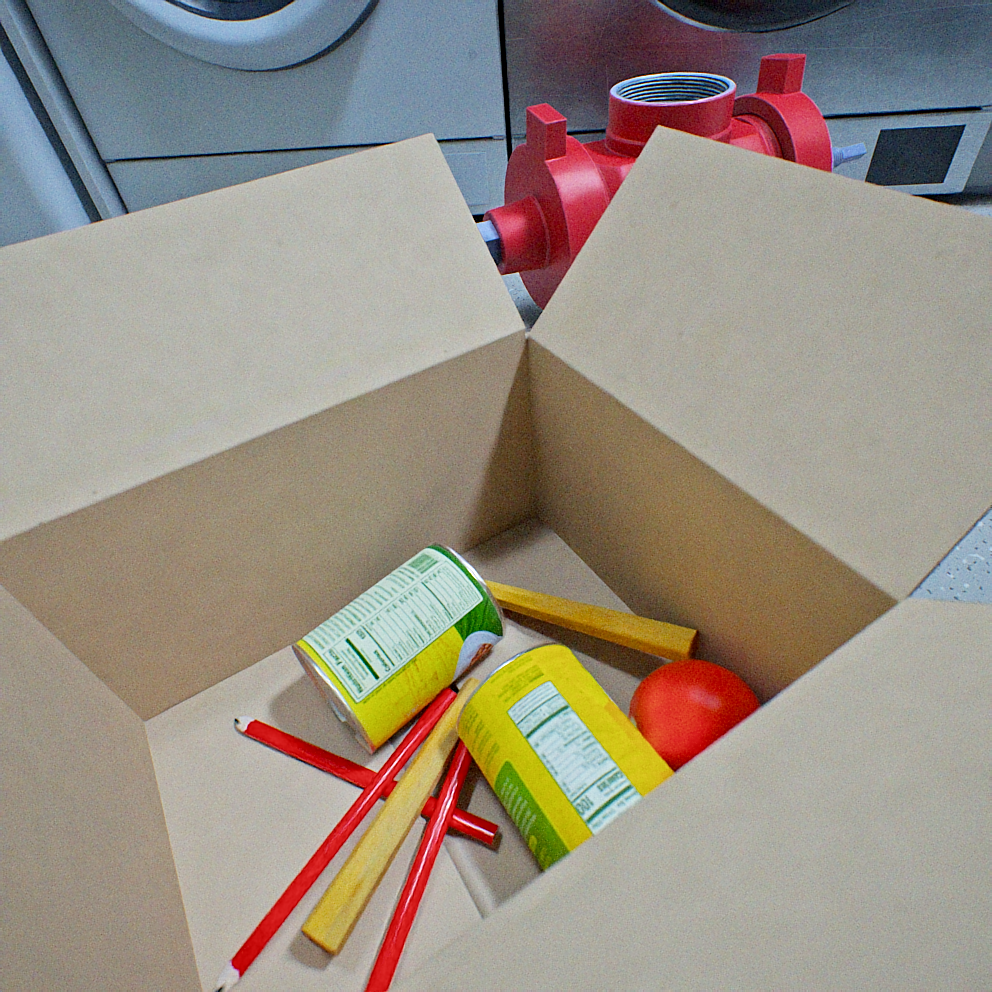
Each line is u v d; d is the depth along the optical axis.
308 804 0.349
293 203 0.342
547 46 0.768
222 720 0.390
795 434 0.264
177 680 0.389
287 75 0.820
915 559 0.227
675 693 0.315
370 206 0.355
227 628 0.387
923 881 0.120
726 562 0.307
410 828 0.322
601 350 0.341
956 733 0.152
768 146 0.578
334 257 0.345
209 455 0.314
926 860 0.124
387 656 0.335
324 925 0.280
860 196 0.264
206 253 0.325
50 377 0.296
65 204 0.925
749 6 0.685
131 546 0.320
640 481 0.343
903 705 0.170
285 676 0.408
